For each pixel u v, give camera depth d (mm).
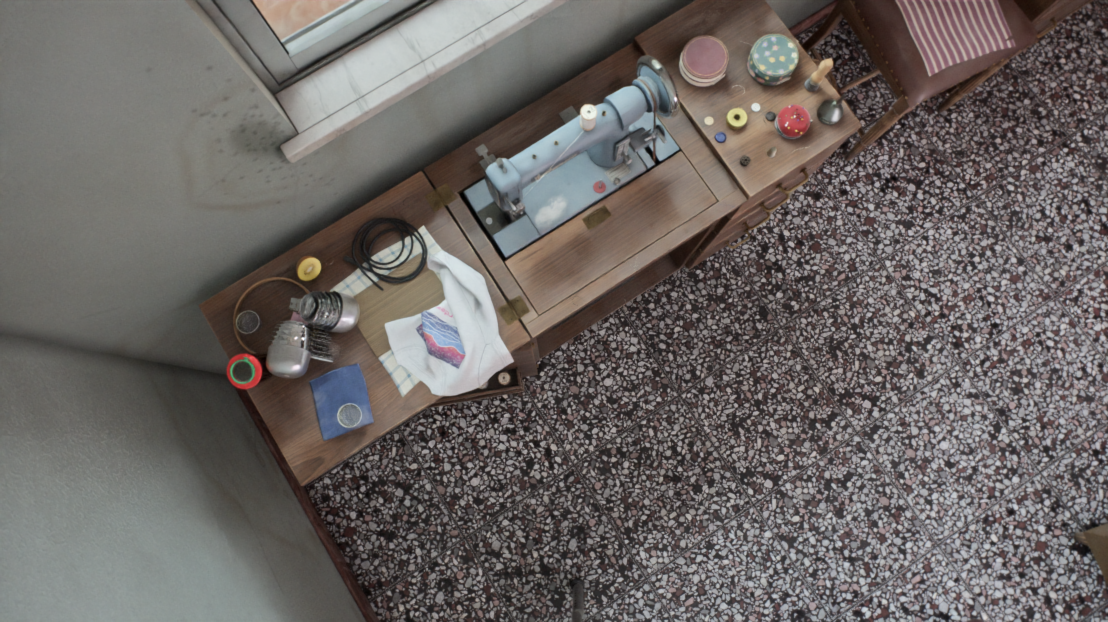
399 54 1278
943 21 1903
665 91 1341
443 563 2112
